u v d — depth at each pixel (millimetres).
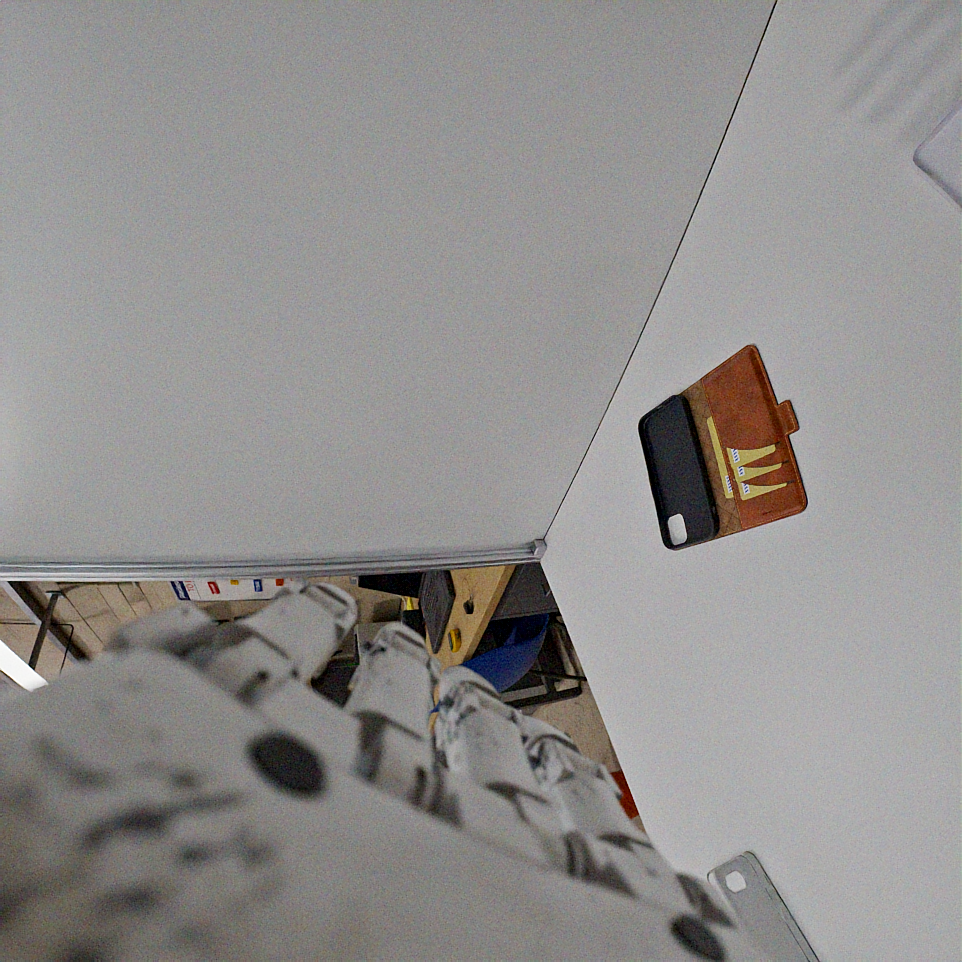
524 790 54
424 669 81
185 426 429
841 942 214
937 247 194
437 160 320
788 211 294
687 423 414
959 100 154
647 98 308
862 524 259
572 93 299
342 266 364
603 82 295
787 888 270
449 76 275
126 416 400
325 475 527
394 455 532
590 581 601
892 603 234
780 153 289
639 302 460
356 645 2098
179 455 451
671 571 452
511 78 283
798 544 310
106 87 213
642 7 253
